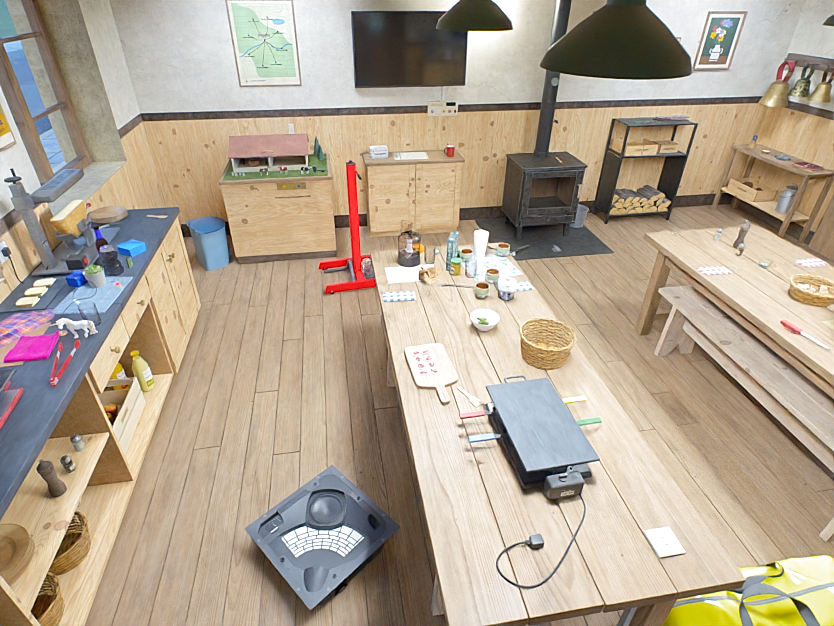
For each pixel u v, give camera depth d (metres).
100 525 2.216
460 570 1.420
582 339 3.601
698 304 3.168
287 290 4.147
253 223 4.330
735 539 2.308
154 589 2.102
